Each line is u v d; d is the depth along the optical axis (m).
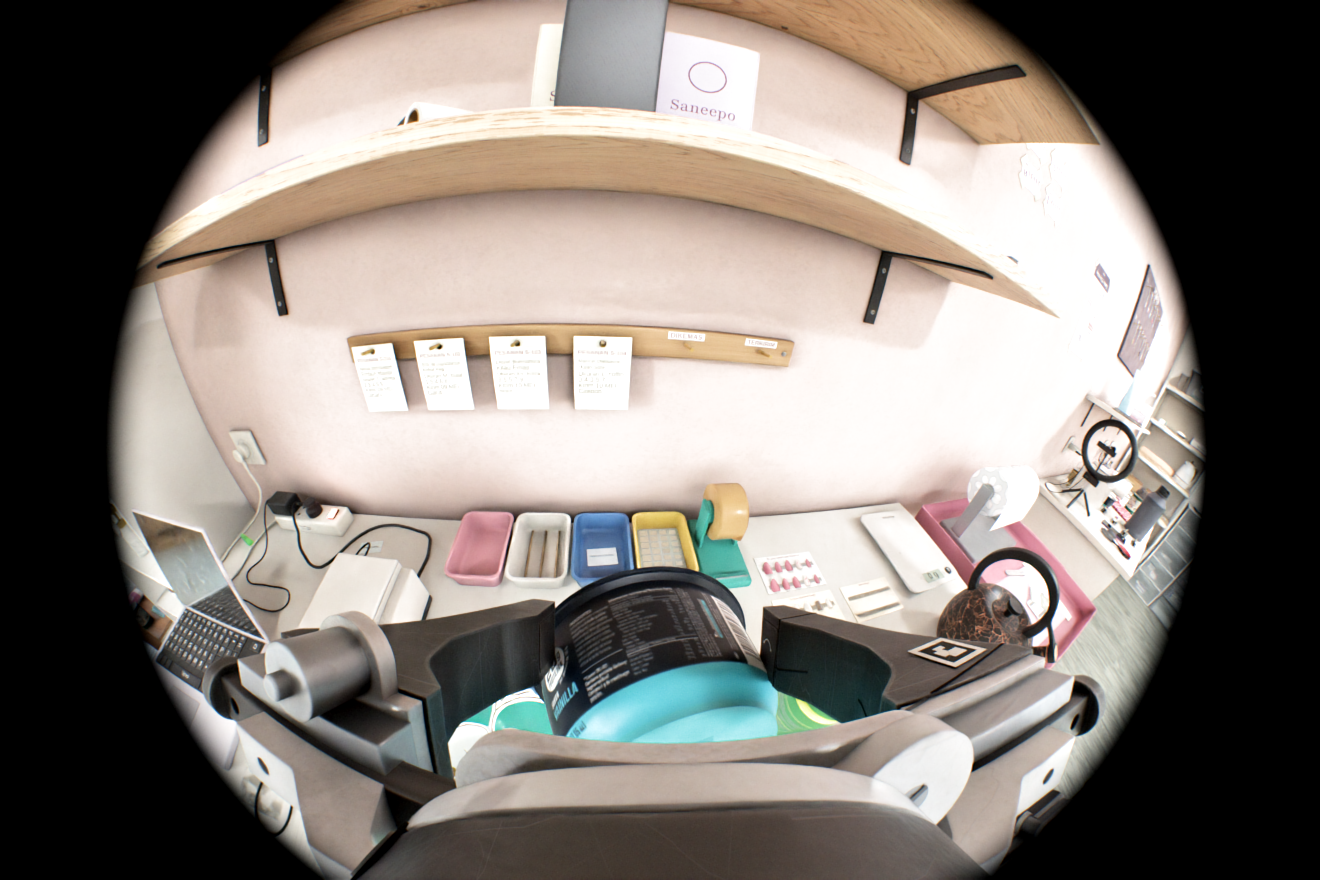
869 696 0.056
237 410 0.355
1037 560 0.276
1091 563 0.598
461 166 0.177
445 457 0.496
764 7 0.168
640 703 0.078
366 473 0.488
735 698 0.082
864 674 0.062
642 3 0.109
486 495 0.552
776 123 0.285
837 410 0.548
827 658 0.075
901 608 0.466
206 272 0.211
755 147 0.153
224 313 0.261
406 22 0.136
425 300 0.357
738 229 0.365
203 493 0.334
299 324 0.321
